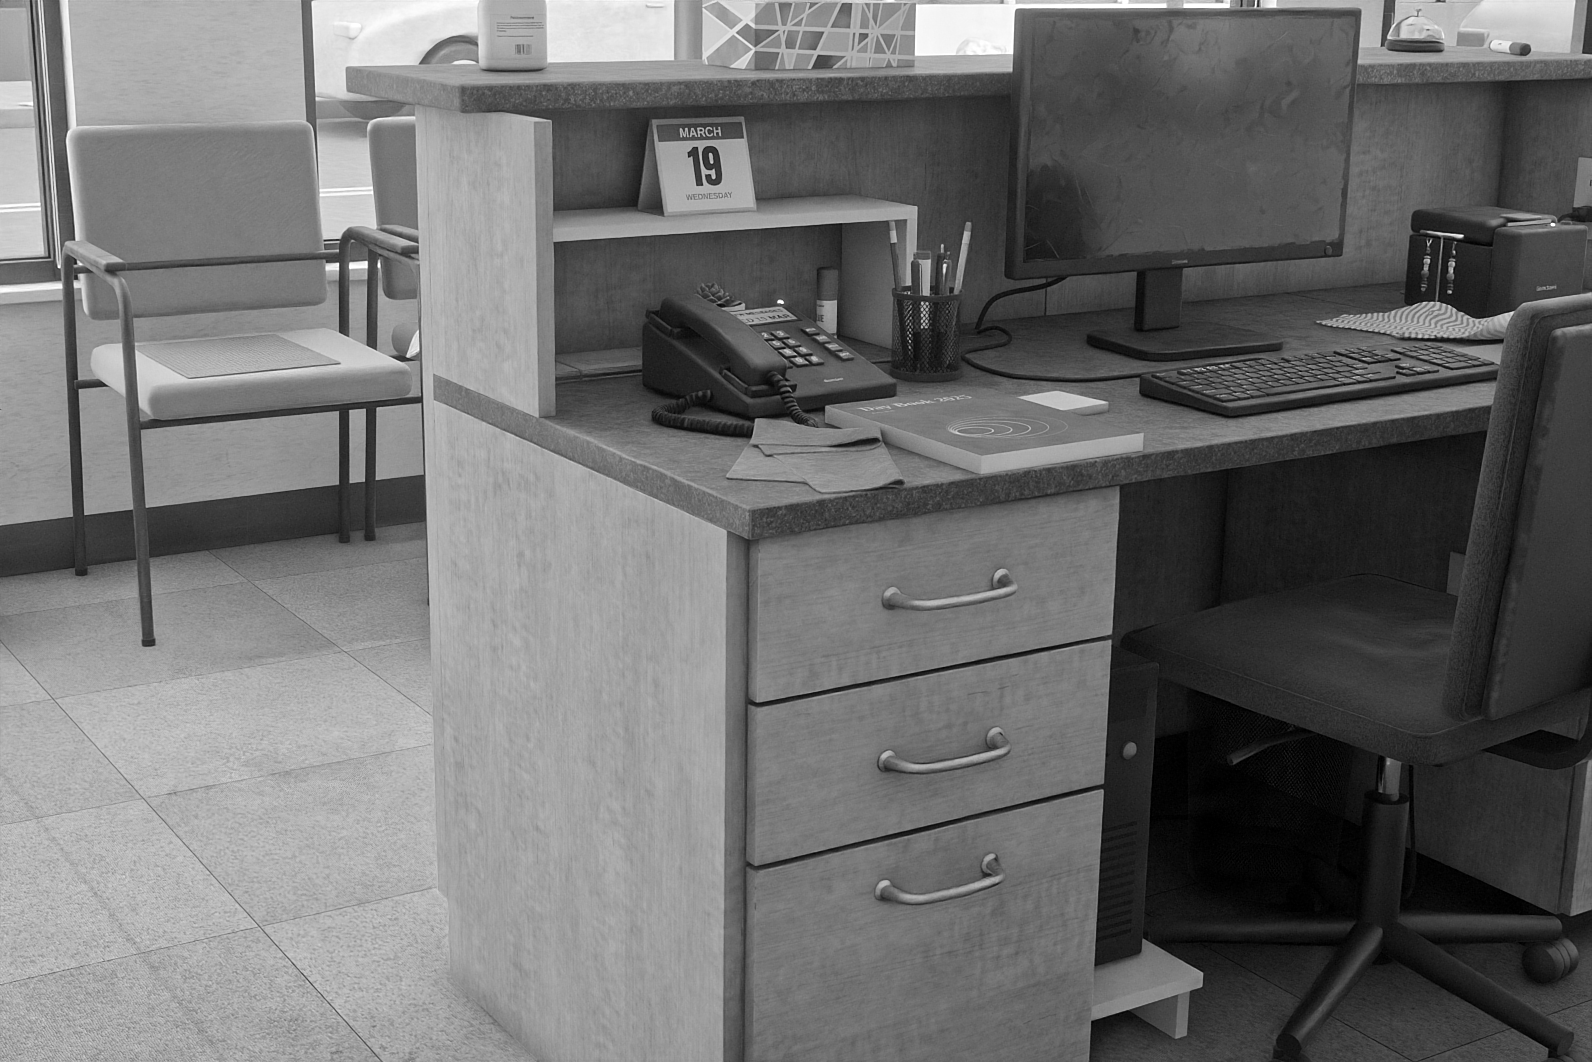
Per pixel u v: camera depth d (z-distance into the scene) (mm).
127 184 4169
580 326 2590
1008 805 2213
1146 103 2636
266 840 3089
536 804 2413
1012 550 2140
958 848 2190
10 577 4306
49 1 4179
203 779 3305
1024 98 2551
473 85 2282
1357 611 2644
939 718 2139
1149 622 3187
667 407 2294
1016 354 2675
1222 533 3224
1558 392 2106
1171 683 3239
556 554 2289
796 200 2675
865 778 2107
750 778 2048
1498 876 2845
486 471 2413
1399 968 2758
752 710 2029
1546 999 2683
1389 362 2560
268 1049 2515
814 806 2082
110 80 4213
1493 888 2996
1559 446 2135
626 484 2137
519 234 2267
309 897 2910
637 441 2188
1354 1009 2650
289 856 3037
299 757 3399
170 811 3184
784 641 2020
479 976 2616
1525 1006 2469
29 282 4277
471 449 2440
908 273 2650
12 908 2864
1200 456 2216
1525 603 2182
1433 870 3051
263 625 4036
